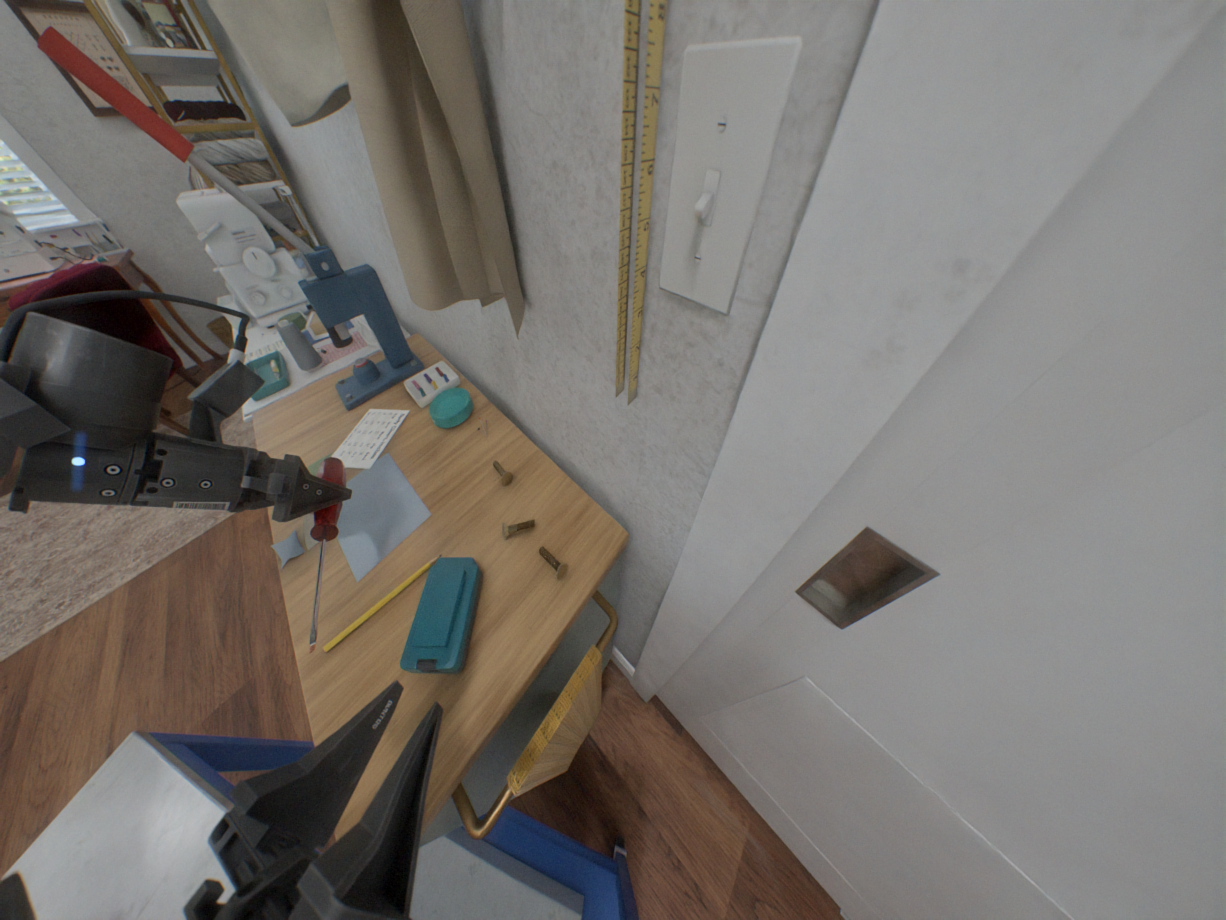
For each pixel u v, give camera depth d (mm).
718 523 294
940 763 274
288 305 891
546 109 227
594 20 173
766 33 127
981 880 305
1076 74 76
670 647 563
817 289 148
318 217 1352
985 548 173
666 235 205
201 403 242
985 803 256
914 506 193
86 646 1032
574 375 386
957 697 230
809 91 126
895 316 130
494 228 276
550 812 834
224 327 2213
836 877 627
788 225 156
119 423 192
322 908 101
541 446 594
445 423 556
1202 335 95
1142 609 135
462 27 198
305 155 933
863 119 109
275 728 918
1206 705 132
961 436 159
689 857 781
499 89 249
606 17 167
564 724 370
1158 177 89
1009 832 251
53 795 787
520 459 521
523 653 337
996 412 144
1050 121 82
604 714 985
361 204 720
